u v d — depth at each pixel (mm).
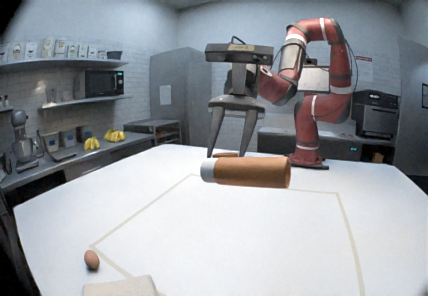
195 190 724
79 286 199
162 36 2549
